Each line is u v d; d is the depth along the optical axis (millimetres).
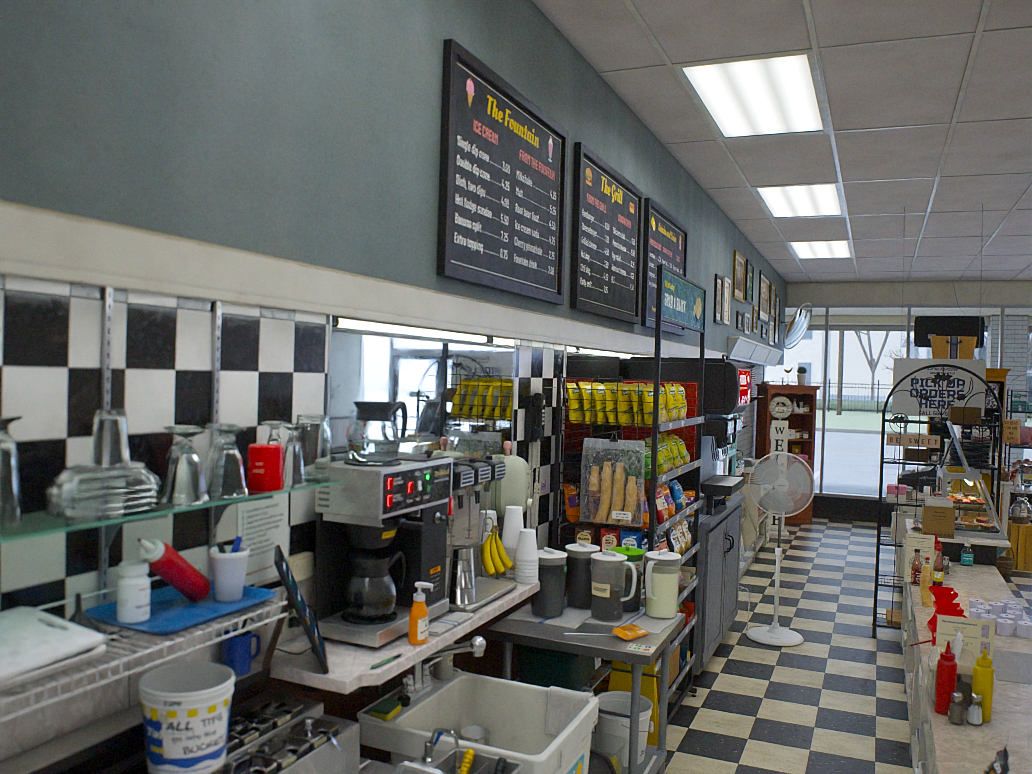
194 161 1568
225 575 1808
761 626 6127
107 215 1392
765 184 5753
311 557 2326
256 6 1703
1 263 1214
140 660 1817
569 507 3991
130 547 1792
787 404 9826
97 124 1365
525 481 3212
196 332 1952
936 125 4262
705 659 4869
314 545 2395
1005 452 10211
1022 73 3496
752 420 10704
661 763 3442
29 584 1570
